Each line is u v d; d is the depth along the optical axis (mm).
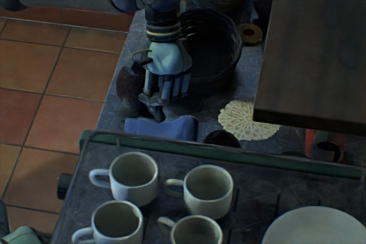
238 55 2013
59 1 1744
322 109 1359
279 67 1419
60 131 3159
